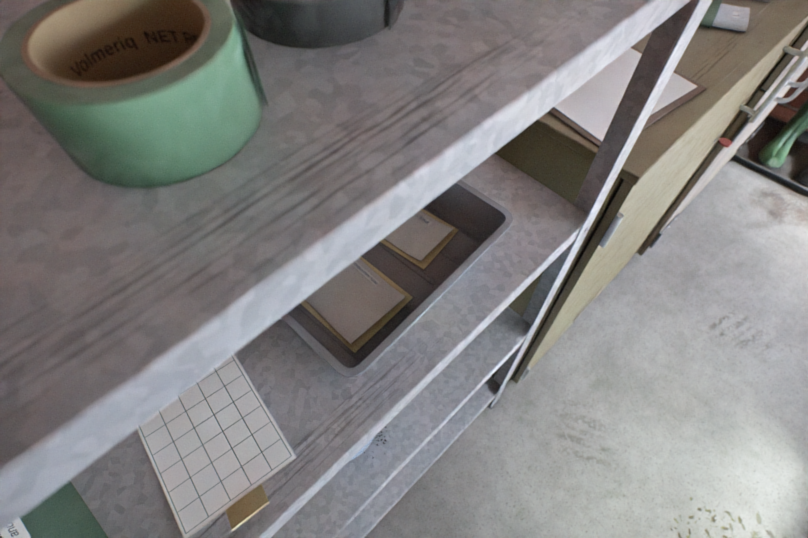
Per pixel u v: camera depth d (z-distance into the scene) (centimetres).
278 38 28.7
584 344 147.4
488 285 59.3
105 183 22.8
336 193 22.5
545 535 119.0
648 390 139.1
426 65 28.1
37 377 17.7
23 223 21.7
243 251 20.7
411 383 52.4
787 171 186.5
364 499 78.6
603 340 148.1
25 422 16.8
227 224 21.6
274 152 24.1
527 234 63.6
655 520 120.6
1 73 19.7
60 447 17.0
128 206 22.2
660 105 68.0
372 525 109.9
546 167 72.7
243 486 46.6
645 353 145.5
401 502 123.4
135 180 22.2
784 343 147.0
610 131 55.0
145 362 17.9
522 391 139.4
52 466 17.3
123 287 19.8
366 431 49.6
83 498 46.4
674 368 142.8
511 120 27.2
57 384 17.5
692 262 163.8
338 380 52.7
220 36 21.2
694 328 150.0
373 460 82.0
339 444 48.9
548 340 118.2
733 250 166.4
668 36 44.3
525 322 96.3
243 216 21.8
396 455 82.4
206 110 21.1
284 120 25.5
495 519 121.0
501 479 126.2
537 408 136.6
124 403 18.0
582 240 69.7
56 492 45.4
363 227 22.7
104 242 21.1
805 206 177.0
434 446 119.5
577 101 68.7
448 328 56.1
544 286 84.5
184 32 25.0
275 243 21.0
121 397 17.6
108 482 47.1
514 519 121.0
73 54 23.4
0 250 20.9
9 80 19.4
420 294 58.4
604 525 120.1
